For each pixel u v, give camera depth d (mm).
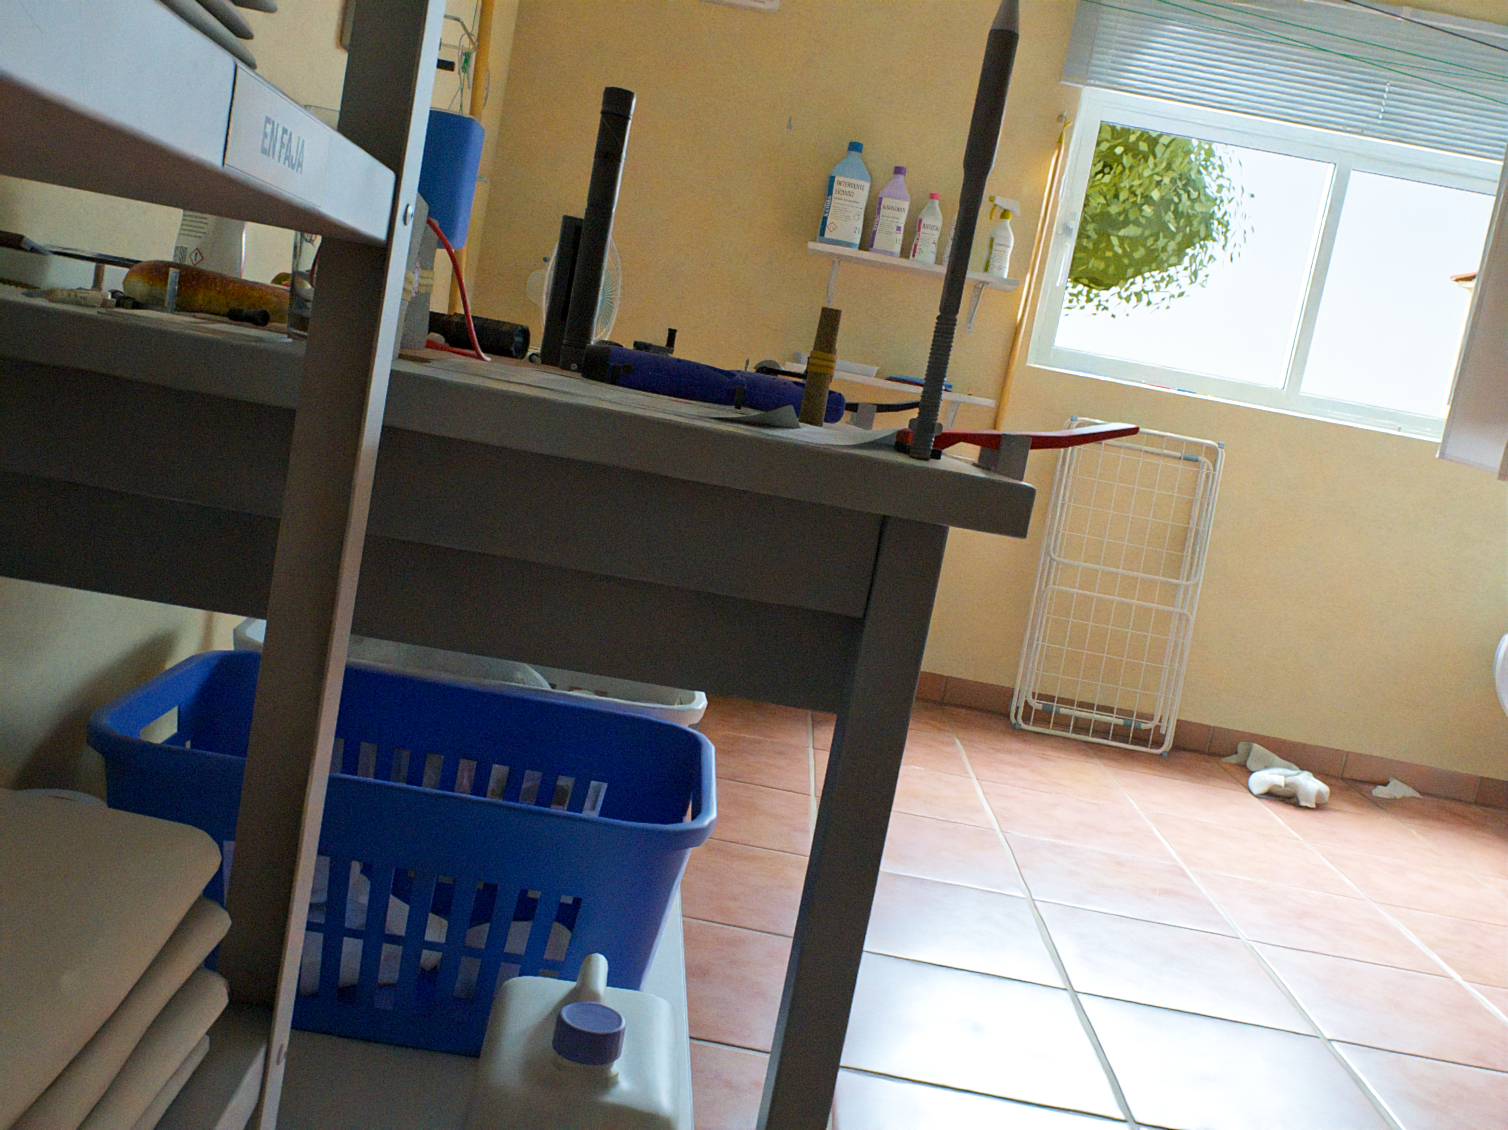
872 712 764
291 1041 1335
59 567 774
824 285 4305
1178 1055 2159
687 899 2420
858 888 778
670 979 1621
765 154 4263
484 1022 1352
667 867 1337
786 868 2666
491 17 3502
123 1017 448
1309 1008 2451
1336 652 4390
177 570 779
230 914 618
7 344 676
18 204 1244
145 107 285
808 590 758
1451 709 4400
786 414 814
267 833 614
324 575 600
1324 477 4326
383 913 1321
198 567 779
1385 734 4416
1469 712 4399
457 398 694
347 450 593
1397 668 4390
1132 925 2708
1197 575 4268
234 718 1638
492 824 1284
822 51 4222
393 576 788
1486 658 4377
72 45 247
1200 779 4057
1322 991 2545
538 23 4238
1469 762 4418
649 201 4291
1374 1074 2224
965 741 3984
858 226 4152
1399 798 4302
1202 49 4154
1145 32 4152
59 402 718
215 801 1290
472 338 948
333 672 583
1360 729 4417
